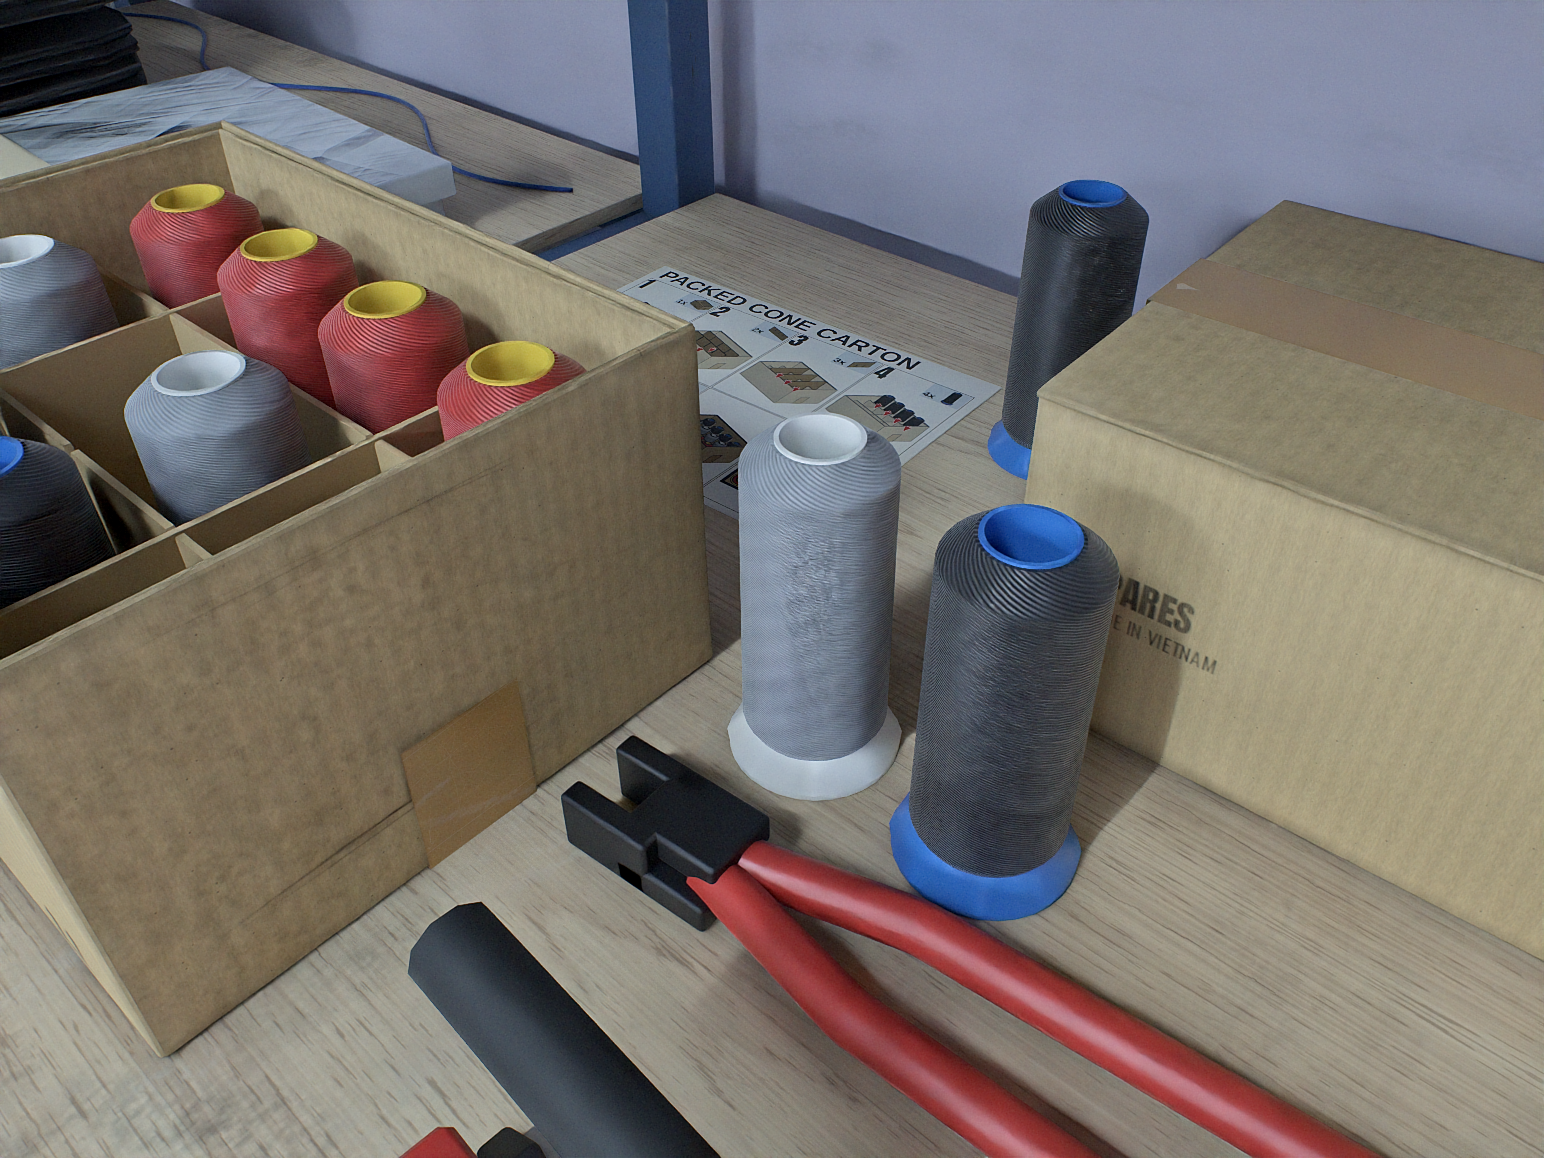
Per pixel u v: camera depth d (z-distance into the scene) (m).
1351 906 0.420
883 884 0.405
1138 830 0.446
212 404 0.411
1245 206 0.710
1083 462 0.423
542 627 0.424
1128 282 0.564
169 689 0.322
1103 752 0.476
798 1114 0.363
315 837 0.385
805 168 0.921
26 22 1.049
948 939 0.386
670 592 0.475
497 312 0.491
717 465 0.633
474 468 0.371
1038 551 0.374
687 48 0.844
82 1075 0.374
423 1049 0.380
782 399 0.685
